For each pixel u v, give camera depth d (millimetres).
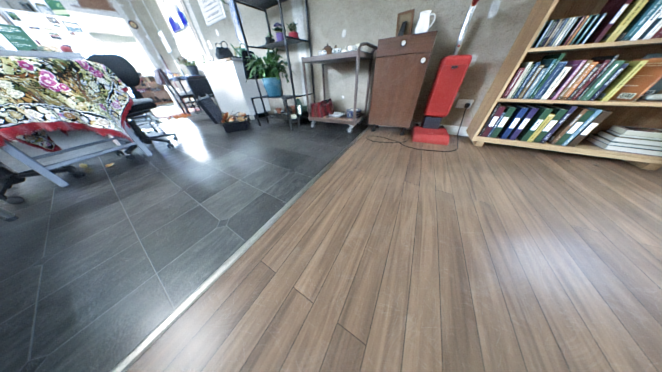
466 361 321
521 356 321
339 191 831
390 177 914
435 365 319
